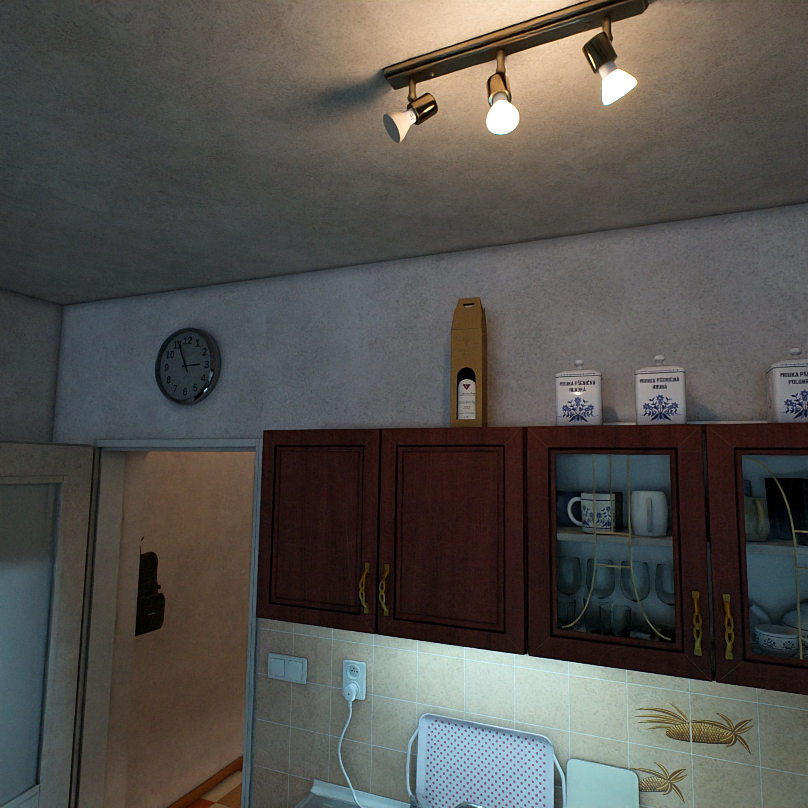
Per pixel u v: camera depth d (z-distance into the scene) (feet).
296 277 7.119
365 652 6.230
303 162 4.505
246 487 12.565
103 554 8.134
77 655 7.700
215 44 3.251
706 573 4.162
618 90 2.862
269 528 5.661
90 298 8.338
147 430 7.826
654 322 5.448
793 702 4.715
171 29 3.144
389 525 5.166
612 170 4.556
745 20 3.022
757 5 2.923
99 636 8.038
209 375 7.320
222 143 4.255
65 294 8.157
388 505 5.190
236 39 3.211
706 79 3.481
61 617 7.453
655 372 4.619
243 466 12.493
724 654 4.066
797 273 5.032
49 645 7.270
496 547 4.793
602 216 5.387
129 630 8.559
